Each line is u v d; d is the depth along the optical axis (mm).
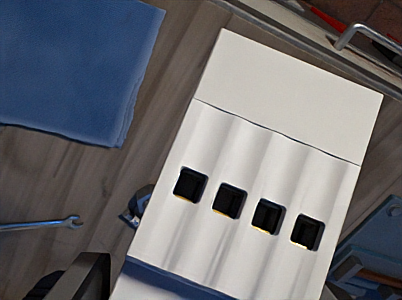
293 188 83
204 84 85
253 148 84
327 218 83
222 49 86
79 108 398
